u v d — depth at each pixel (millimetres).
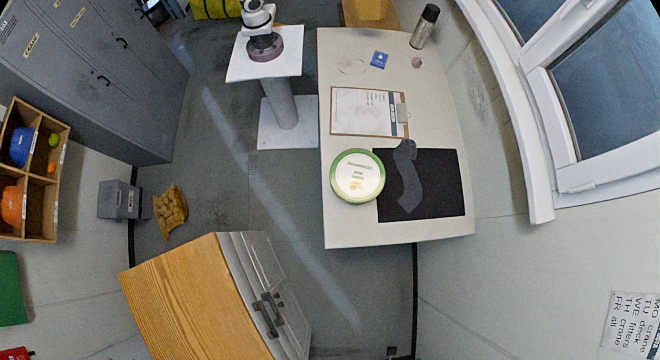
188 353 637
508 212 605
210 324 666
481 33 495
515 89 459
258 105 1650
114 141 981
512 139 564
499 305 597
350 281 1456
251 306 738
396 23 1317
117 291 1124
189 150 1580
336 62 903
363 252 1491
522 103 452
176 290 682
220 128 1613
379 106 864
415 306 1382
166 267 694
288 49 877
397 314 1420
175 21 1860
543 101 384
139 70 1015
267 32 713
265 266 1118
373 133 843
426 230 793
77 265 783
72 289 682
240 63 861
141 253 1428
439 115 874
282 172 1567
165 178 1538
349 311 1420
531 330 413
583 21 156
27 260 355
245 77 848
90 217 976
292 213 1522
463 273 868
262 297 868
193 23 1838
